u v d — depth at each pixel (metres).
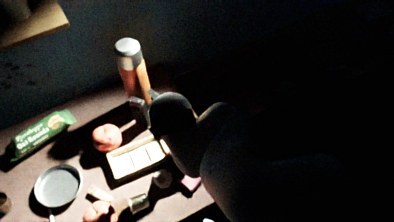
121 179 1.064
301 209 0.381
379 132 1.965
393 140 2.012
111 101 1.256
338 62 1.485
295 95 1.337
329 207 0.387
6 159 1.147
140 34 1.223
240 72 1.488
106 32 1.153
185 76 1.455
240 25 1.426
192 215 1.006
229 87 1.446
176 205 1.015
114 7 1.106
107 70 1.261
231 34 1.436
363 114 2.142
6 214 1.037
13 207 1.048
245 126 0.559
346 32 1.570
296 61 1.502
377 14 1.629
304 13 1.565
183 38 1.329
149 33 1.238
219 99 1.413
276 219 0.377
